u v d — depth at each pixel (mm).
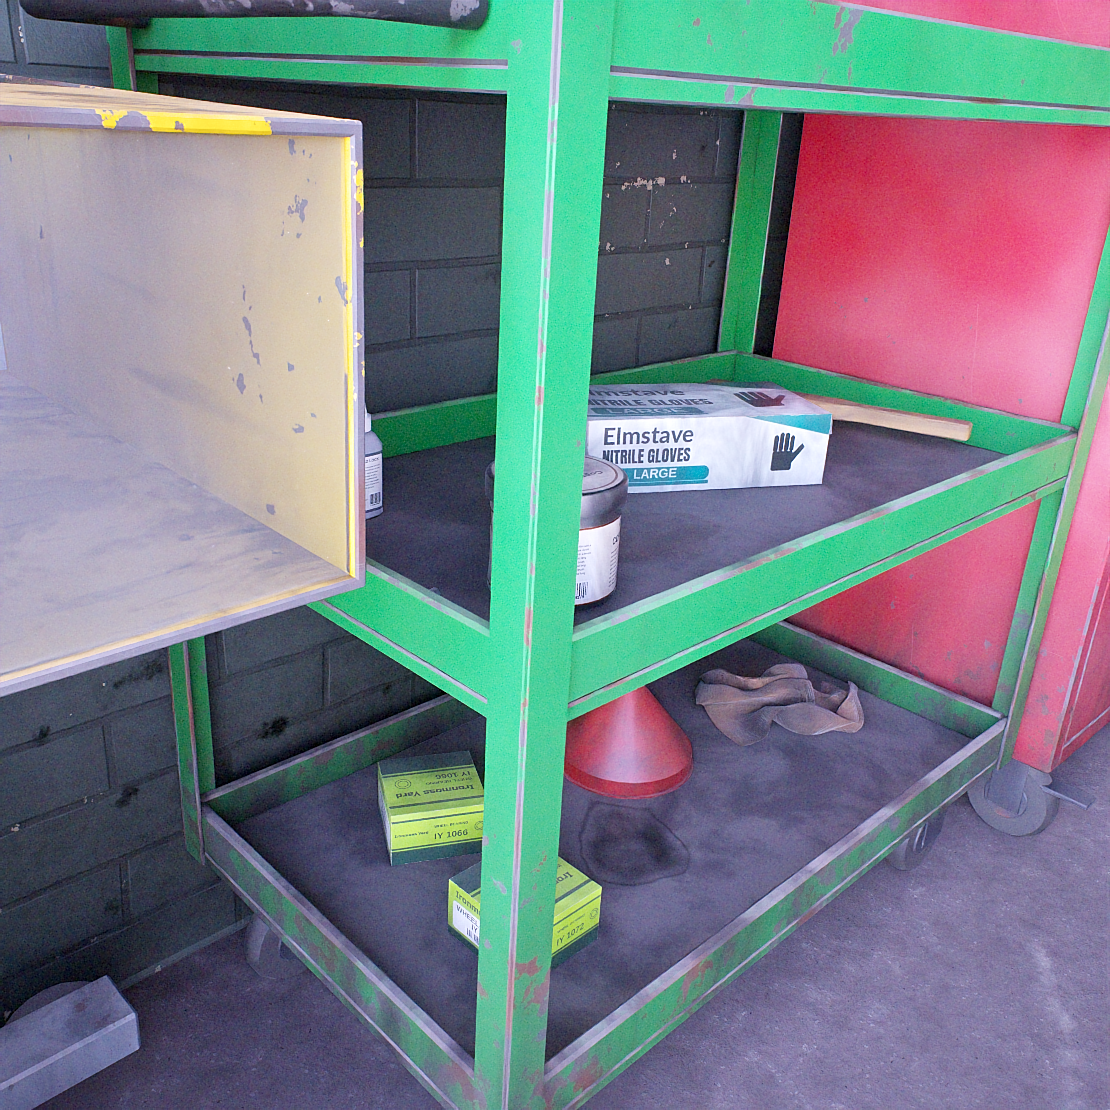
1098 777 1504
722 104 565
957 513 941
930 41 682
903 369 1257
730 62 558
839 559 814
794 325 1348
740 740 1234
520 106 497
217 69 682
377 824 1061
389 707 1198
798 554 768
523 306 526
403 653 685
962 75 721
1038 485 1056
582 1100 791
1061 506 1114
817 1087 1000
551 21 473
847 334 1299
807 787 1159
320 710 1129
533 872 652
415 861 1010
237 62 664
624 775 1119
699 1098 982
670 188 1258
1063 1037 1073
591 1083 793
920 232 1206
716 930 949
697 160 1275
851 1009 1089
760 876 1020
